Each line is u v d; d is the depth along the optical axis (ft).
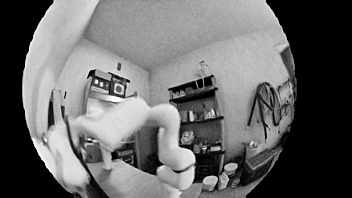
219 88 4.545
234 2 1.478
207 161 2.771
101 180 0.811
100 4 2.021
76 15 1.085
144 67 8.397
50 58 0.865
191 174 0.588
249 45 3.192
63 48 1.610
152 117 0.939
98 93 3.084
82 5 0.916
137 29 4.349
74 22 1.300
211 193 0.967
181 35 4.923
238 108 3.433
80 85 3.424
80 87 3.407
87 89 2.623
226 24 3.340
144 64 7.915
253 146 1.565
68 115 2.412
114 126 0.488
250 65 3.195
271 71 1.800
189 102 5.639
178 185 0.494
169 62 7.740
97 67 4.592
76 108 2.948
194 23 3.918
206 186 1.425
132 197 0.559
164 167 0.859
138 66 8.122
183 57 6.861
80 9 1.016
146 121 1.014
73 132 0.366
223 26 3.590
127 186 0.910
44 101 0.831
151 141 5.300
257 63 2.774
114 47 5.408
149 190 0.871
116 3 2.348
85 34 3.433
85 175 0.169
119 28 3.991
